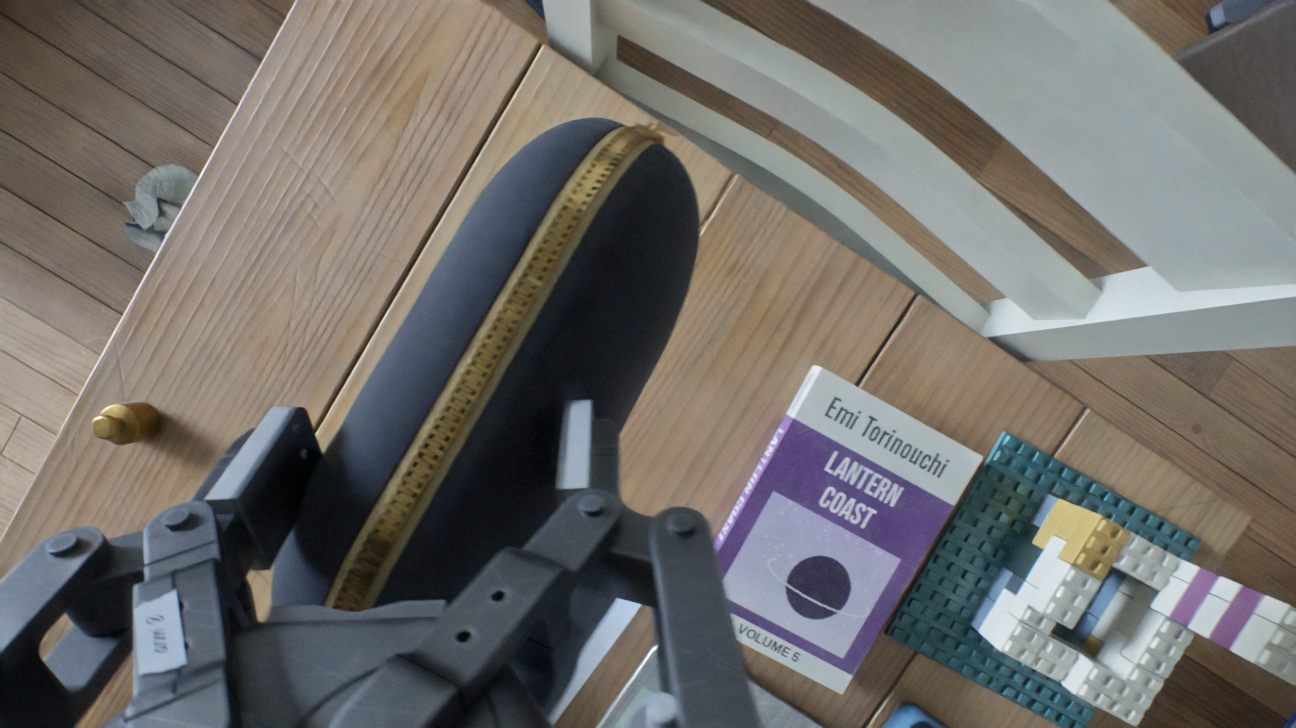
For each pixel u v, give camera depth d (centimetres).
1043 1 24.4
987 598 48.0
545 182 17.6
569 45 44.4
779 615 46.3
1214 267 30.0
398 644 11.4
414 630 11.6
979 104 31.5
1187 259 30.8
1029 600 44.1
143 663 10.3
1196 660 129.1
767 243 45.8
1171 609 41.4
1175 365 122.7
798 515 45.6
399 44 43.9
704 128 48.0
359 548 16.1
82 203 115.3
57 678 12.1
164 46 112.8
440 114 44.4
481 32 43.9
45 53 112.5
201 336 45.6
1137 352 38.4
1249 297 29.2
